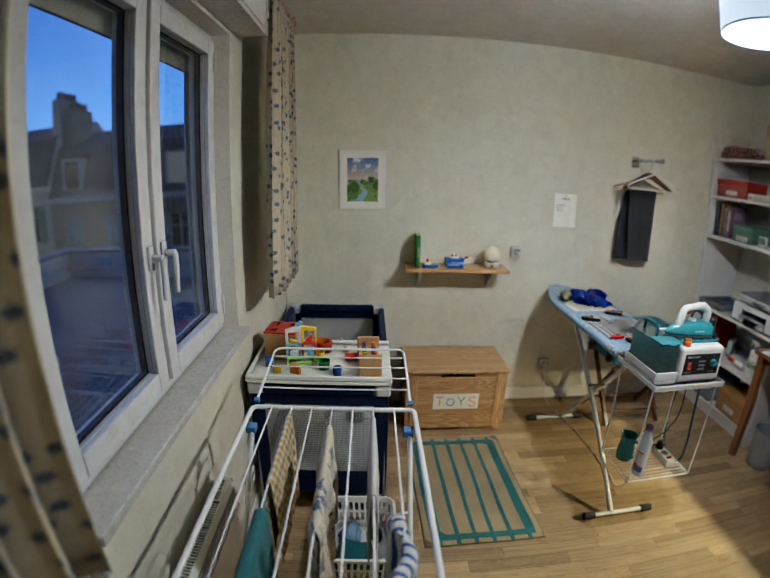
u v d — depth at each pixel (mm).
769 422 2339
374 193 2868
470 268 2854
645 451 1679
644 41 2190
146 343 1216
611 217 2903
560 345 3161
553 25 2192
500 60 2642
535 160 2813
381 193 2868
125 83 1023
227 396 1738
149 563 979
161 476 1108
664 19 1786
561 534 1915
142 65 1047
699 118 2686
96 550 534
